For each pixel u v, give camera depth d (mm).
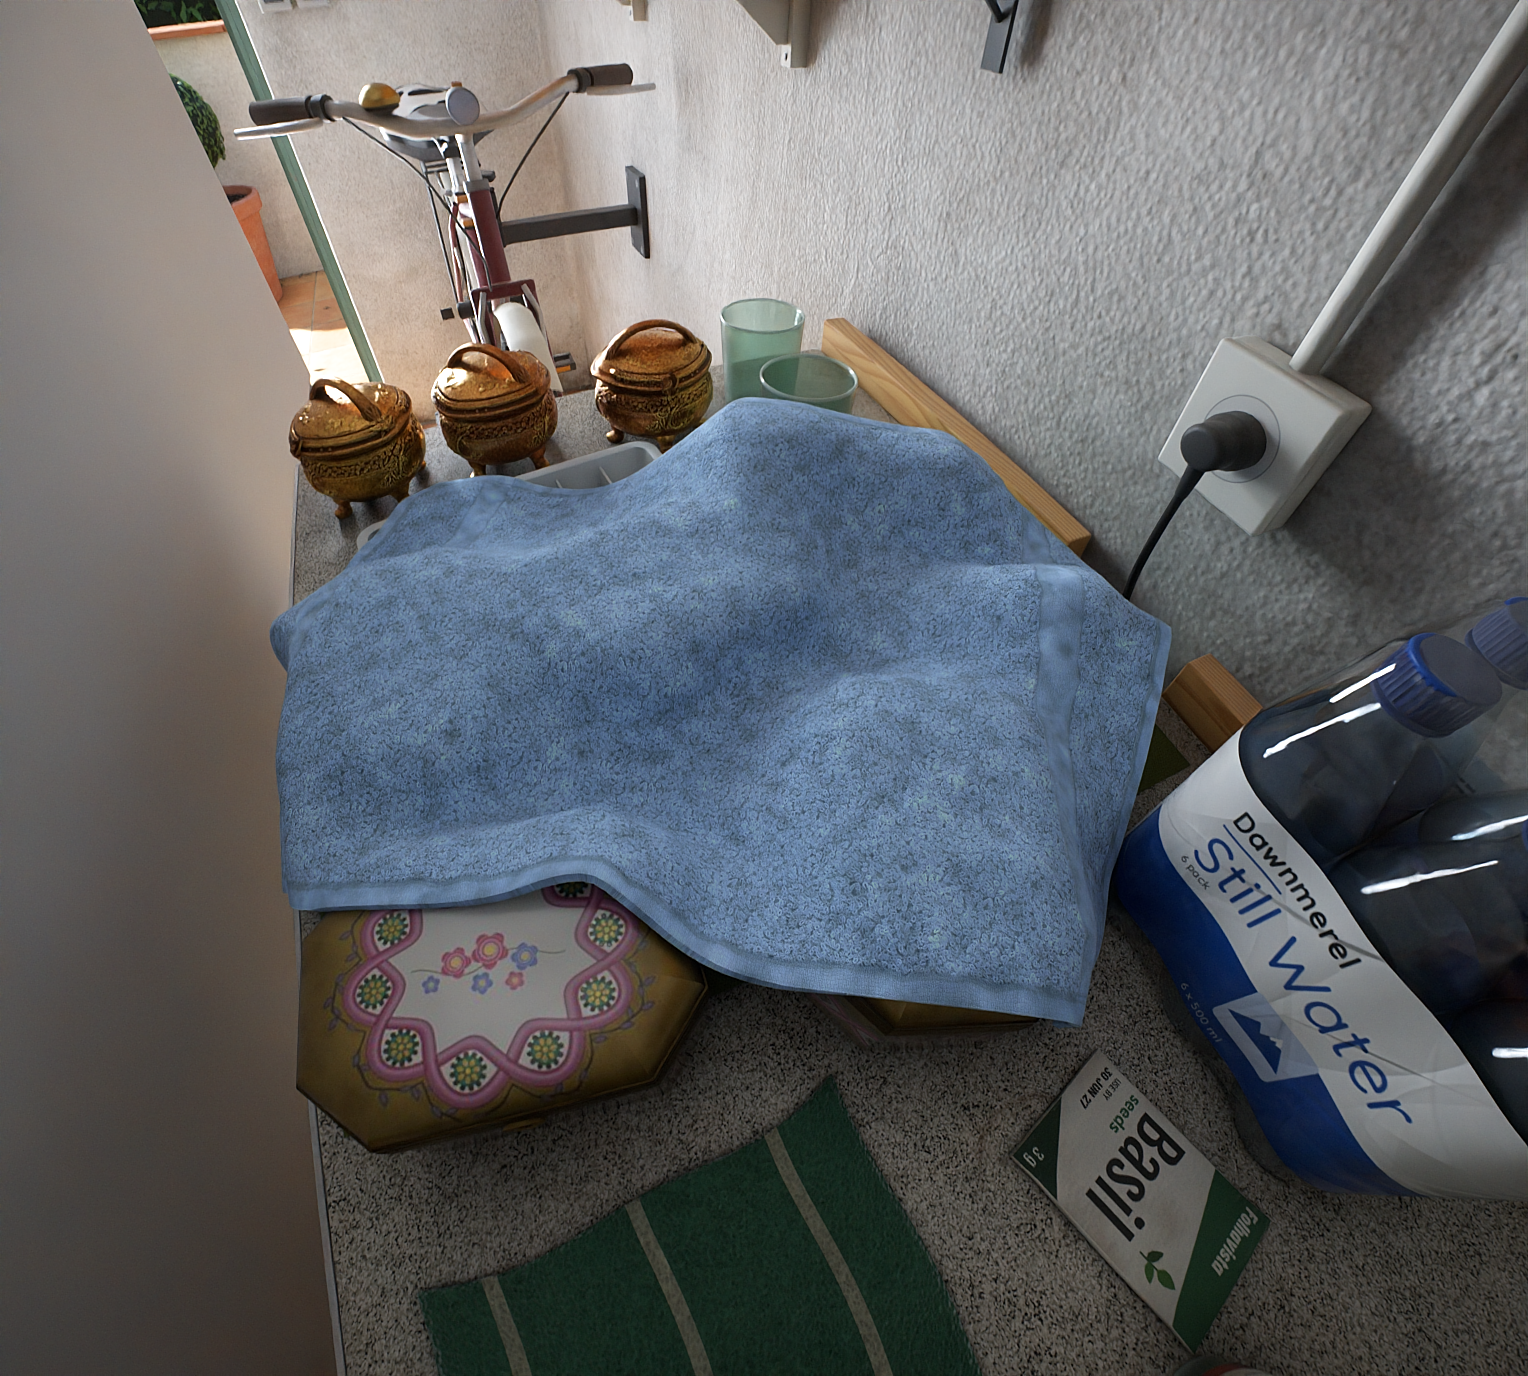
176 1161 294
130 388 470
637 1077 231
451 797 300
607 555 374
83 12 518
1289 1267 254
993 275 512
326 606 349
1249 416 330
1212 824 264
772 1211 269
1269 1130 263
